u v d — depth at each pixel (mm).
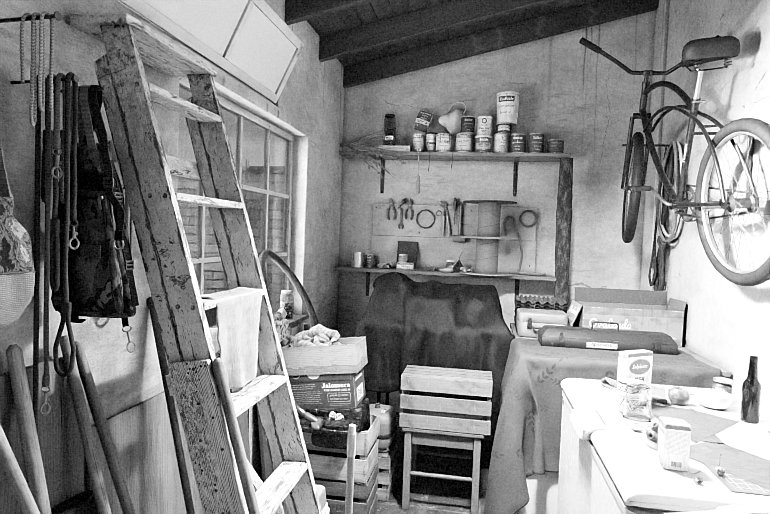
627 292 3201
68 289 1219
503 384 2914
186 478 1743
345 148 4123
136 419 1720
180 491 1959
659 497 1280
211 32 2077
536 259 3909
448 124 3892
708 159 2345
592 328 2860
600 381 2308
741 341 2348
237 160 2628
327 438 2604
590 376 2490
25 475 1245
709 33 2837
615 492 1407
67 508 1330
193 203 1536
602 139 3802
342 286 4167
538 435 2473
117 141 1385
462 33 3838
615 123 3783
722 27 2681
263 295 1773
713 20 2794
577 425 1797
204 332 1363
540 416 2541
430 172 4018
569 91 3828
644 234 3740
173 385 1360
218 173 1785
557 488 2545
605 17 3713
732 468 1438
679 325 2943
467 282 4000
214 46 2136
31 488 1168
